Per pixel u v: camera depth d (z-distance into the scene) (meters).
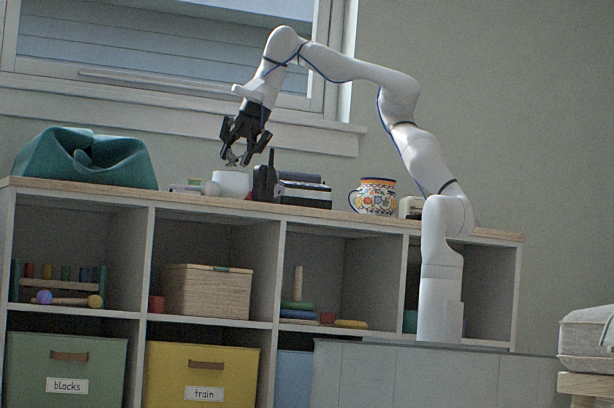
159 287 3.830
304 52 3.609
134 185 3.498
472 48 4.228
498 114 4.278
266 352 3.624
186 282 3.554
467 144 4.238
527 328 4.360
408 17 4.132
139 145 3.524
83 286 3.557
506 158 4.297
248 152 3.586
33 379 3.363
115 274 3.665
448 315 3.287
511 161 4.305
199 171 3.887
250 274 3.754
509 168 4.304
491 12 4.249
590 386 2.430
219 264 3.900
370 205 3.741
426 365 3.072
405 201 3.970
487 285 4.018
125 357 3.463
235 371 3.582
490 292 4.001
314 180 3.748
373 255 3.891
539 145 4.345
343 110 4.105
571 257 4.415
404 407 3.095
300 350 4.017
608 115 4.448
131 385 3.482
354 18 4.075
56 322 3.714
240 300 3.626
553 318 4.398
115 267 3.669
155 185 3.540
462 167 4.235
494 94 4.268
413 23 4.140
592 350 2.405
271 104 3.587
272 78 3.571
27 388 3.359
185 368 3.522
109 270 3.718
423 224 3.325
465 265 4.133
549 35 4.340
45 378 3.376
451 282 3.293
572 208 4.407
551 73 4.350
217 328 3.908
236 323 3.556
